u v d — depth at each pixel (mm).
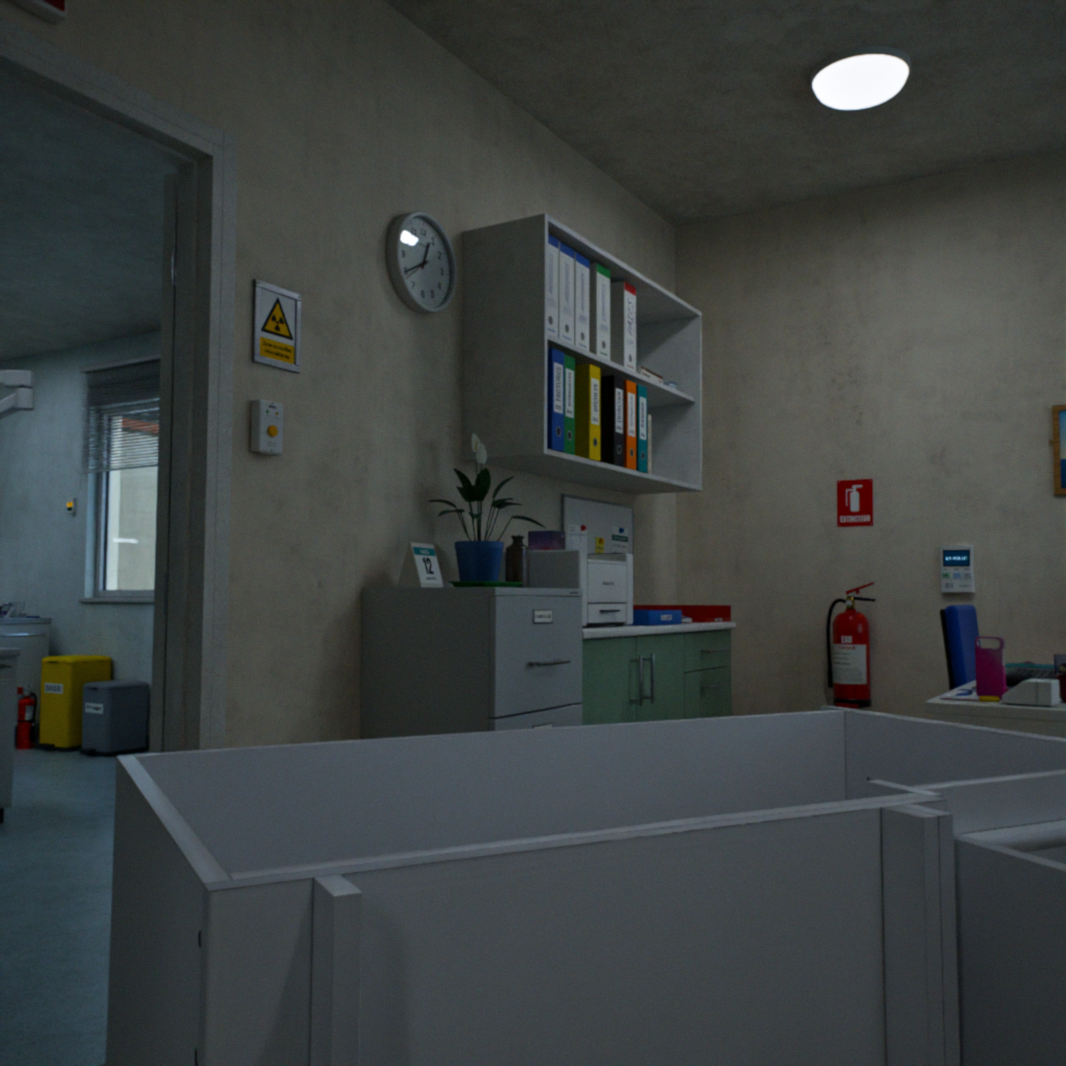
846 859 771
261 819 1076
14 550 7458
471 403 3275
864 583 4280
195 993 583
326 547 2733
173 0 2357
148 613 6651
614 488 4115
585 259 3471
